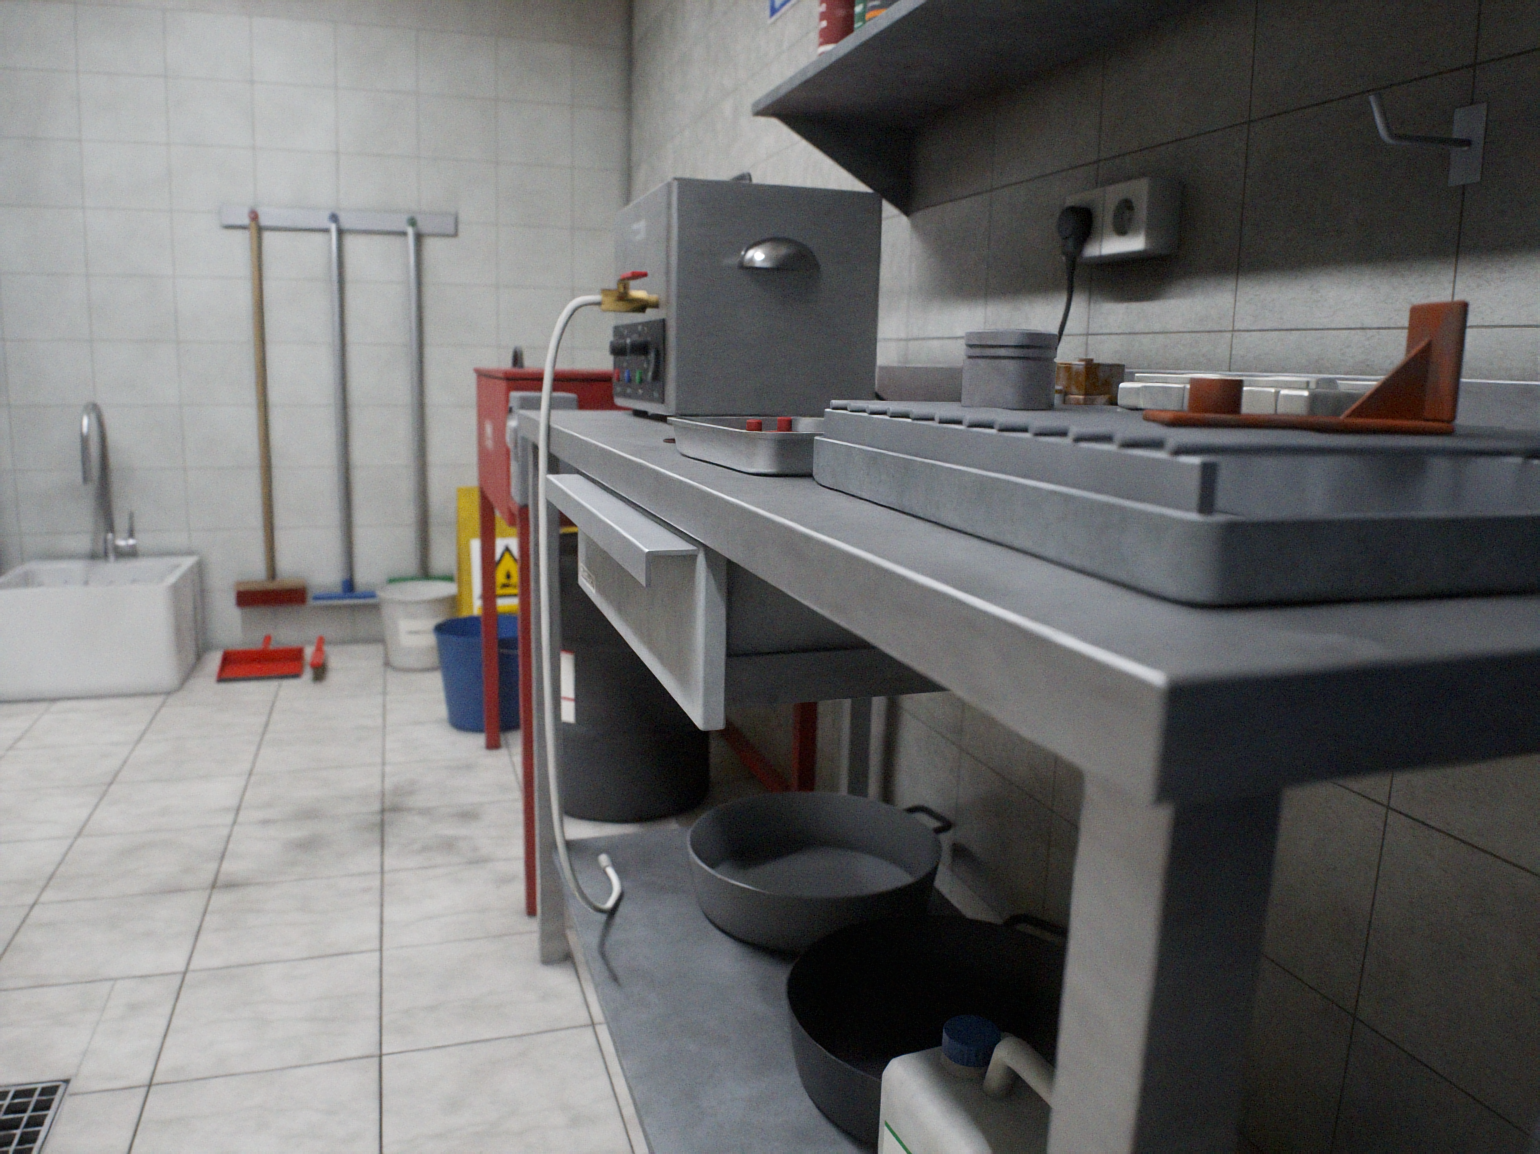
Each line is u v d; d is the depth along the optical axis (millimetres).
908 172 1748
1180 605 357
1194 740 277
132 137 3284
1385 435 457
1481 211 820
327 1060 1508
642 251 1404
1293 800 1031
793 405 1357
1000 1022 1293
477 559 3137
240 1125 1366
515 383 1923
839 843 1746
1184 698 274
